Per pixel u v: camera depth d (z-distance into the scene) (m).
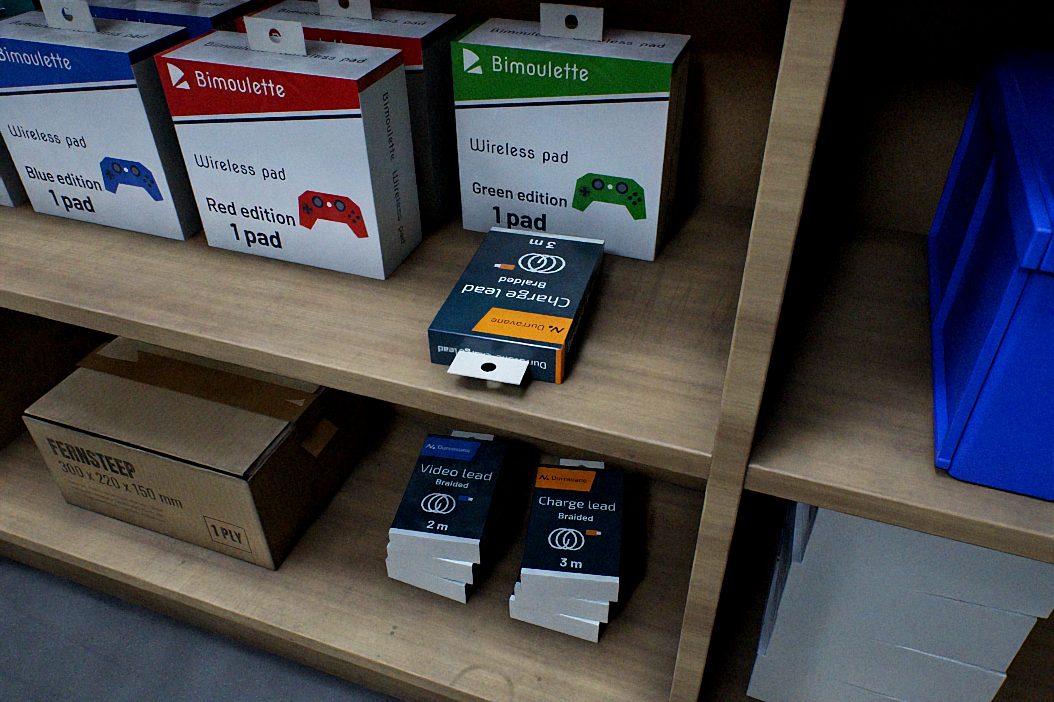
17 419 1.076
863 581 0.631
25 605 1.012
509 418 0.542
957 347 0.518
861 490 0.475
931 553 0.592
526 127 0.651
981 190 0.513
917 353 0.576
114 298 0.650
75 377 0.941
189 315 0.629
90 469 0.914
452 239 0.717
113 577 0.919
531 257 0.631
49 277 0.677
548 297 0.587
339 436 0.974
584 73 0.608
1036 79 0.589
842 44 0.648
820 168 0.710
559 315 0.568
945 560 0.592
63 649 0.963
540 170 0.669
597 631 0.811
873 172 0.697
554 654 0.814
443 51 0.680
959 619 0.622
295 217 0.659
